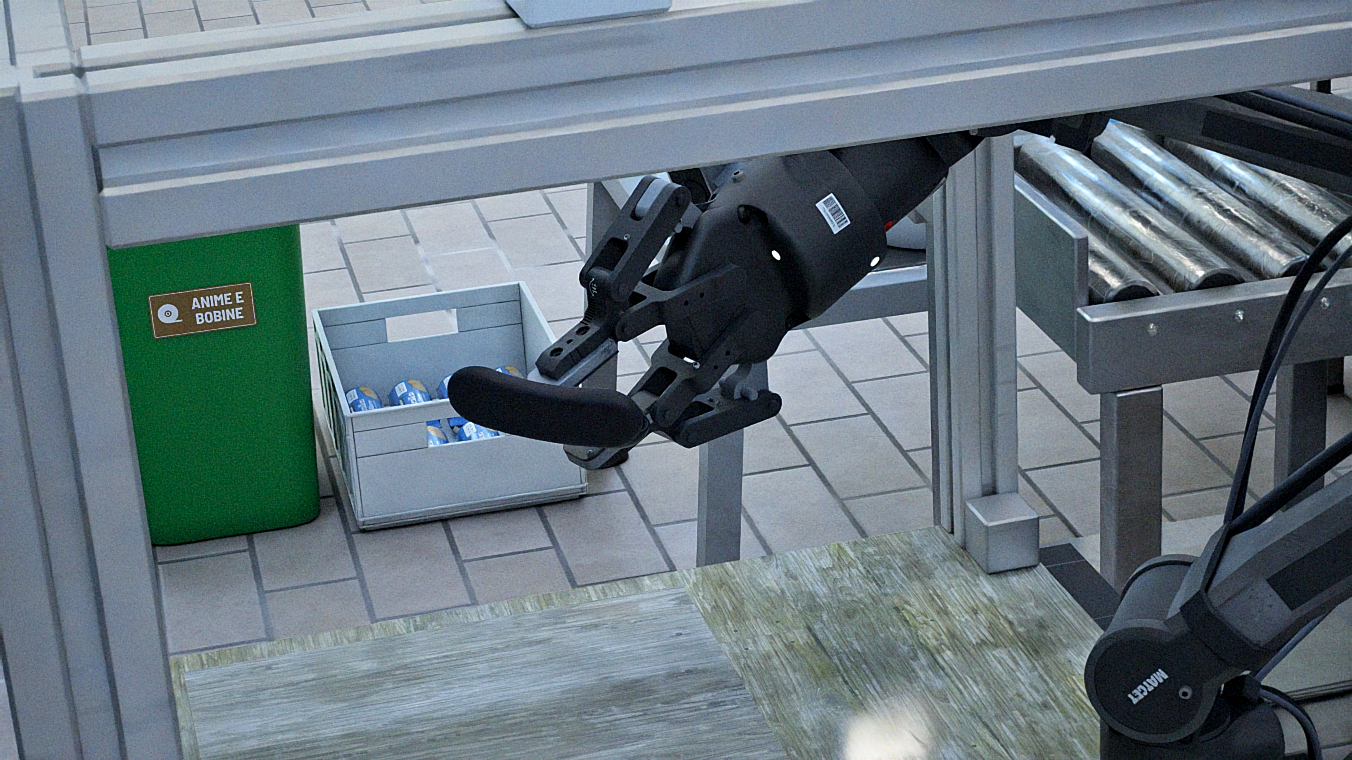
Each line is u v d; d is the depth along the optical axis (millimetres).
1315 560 1217
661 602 1668
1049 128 1190
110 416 636
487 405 1146
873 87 658
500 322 3803
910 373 3831
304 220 632
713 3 643
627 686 1571
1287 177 2243
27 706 658
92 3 6236
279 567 3366
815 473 3531
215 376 3361
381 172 632
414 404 3393
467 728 1536
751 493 3485
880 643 1602
